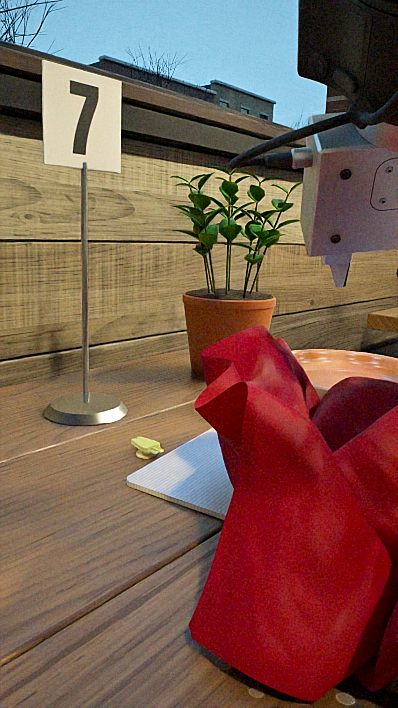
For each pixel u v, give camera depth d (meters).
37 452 0.360
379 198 0.299
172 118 0.680
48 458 0.351
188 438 0.395
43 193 0.587
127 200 0.676
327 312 1.125
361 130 0.273
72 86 0.379
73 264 0.631
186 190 0.752
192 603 0.219
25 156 0.563
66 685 0.175
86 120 0.393
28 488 0.310
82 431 0.401
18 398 0.471
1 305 0.571
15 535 0.262
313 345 1.105
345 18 0.232
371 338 1.323
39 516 0.280
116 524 0.276
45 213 0.593
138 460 0.354
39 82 0.538
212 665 0.187
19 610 0.210
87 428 0.407
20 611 0.209
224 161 0.800
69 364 0.650
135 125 0.638
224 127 0.756
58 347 0.636
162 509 0.293
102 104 0.400
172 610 0.214
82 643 0.194
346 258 0.348
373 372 0.545
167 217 0.734
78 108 0.386
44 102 0.366
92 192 0.635
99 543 0.258
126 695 0.173
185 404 0.474
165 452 0.369
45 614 0.208
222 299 0.521
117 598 0.220
